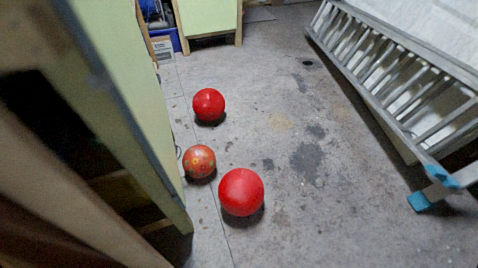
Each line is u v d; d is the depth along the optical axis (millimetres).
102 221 351
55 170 253
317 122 1343
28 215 278
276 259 825
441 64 840
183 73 1709
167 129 781
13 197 255
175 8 1579
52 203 285
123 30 442
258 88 1579
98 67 265
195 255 832
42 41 192
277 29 2318
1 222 237
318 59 1882
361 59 1381
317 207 968
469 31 942
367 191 1023
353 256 833
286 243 864
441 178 798
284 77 1681
